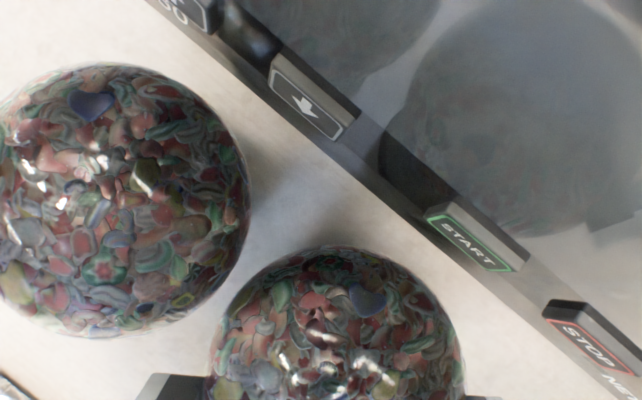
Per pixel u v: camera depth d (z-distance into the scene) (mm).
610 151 75
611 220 90
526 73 74
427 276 211
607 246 98
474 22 72
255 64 145
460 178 116
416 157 124
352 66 107
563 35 64
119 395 215
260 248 209
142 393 138
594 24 59
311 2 97
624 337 130
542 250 119
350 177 206
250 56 143
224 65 170
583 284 120
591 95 69
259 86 164
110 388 215
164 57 201
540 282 137
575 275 118
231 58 160
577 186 88
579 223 98
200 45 170
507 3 65
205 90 203
